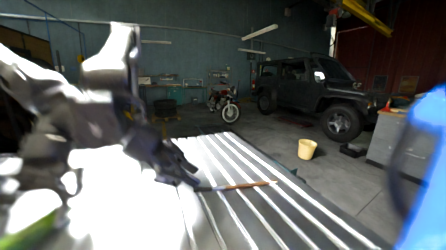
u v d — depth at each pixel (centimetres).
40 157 20.5
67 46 437.7
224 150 55.0
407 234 7.2
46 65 224.7
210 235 22.8
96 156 45.2
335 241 21.2
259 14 704.3
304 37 865.9
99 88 20.0
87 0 429.3
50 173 21.2
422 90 620.9
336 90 276.7
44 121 23.2
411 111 8.8
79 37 446.1
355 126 233.3
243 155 51.4
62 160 23.4
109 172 37.9
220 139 66.4
